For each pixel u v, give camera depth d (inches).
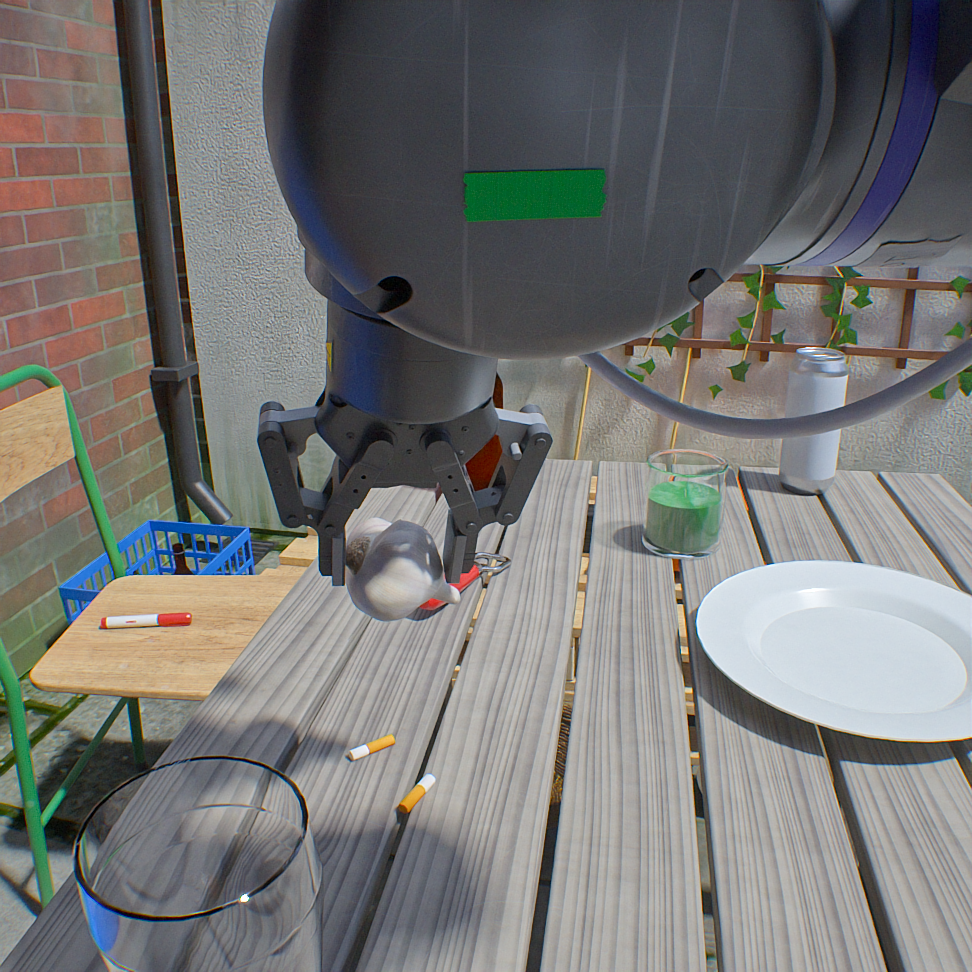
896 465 82.30
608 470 41.45
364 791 20.05
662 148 5.41
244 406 97.53
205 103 85.68
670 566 31.39
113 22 78.04
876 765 20.24
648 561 31.84
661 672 24.74
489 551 33.04
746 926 15.83
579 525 35.19
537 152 5.32
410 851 18.14
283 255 89.79
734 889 16.77
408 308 5.94
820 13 5.17
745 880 16.99
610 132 5.30
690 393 84.85
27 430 46.53
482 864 17.74
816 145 5.80
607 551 32.76
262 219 88.88
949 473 81.24
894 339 78.14
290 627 27.61
